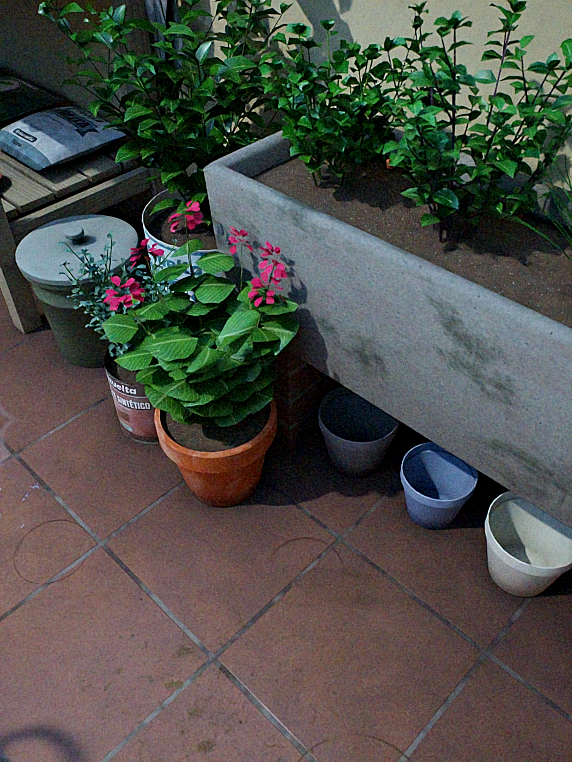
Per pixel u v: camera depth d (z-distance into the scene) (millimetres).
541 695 1022
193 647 1085
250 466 1198
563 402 797
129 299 976
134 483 1321
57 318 1463
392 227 988
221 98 1152
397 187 1073
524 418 857
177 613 1127
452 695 1025
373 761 961
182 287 1100
